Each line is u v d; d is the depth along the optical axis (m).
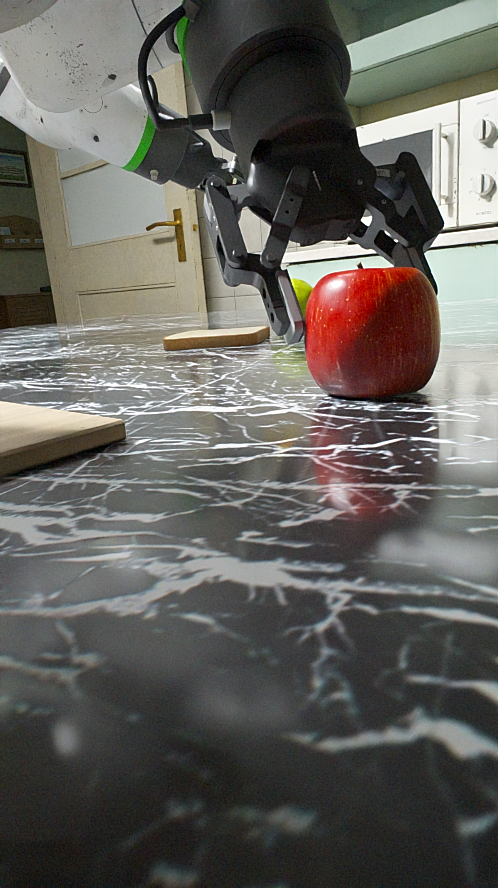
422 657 0.099
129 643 0.110
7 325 4.366
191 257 2.059
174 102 1.931
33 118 0.799
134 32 0.399
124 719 0.091
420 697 0.090
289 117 0.328
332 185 0.345
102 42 0.400
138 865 0.067
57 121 0.738
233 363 0.495
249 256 0.327
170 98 1.938
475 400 0.285
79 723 0.091
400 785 0.075
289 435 0.249
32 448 0.229
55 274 2.697
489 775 0.075
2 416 0.292
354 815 0.071
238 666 0.101
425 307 0.290
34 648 0.111
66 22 0.388
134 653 0.107
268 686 0.095
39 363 0.627
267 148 0.346
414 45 1.276
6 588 0.136
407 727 0.084
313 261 1.474
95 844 0.070
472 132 1.178
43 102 0.439
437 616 0.111
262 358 0.512
